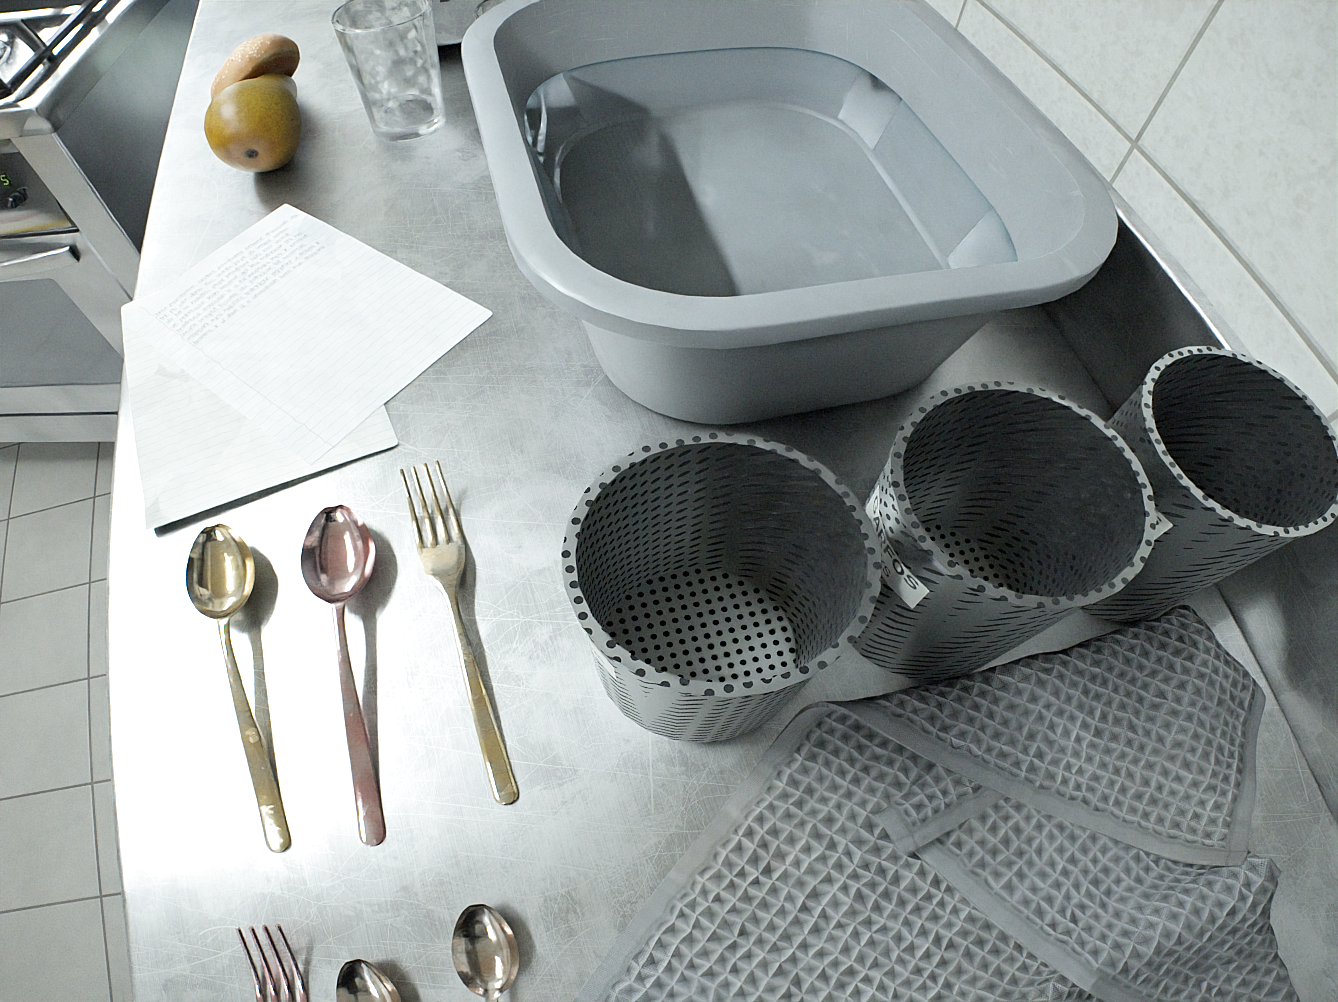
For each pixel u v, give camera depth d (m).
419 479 0.420
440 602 0.388
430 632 0.381
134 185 0.816
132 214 0.822
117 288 0.903
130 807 0.332
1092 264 0.326
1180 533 0.304
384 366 0.454
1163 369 0.314
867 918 0.323
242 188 0.534
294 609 0.383
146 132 0.818
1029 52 0.444
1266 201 0.324
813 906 0.325
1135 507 0.286
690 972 0.311
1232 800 0.335
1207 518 0.287
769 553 0.355
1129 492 0.291
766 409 0.426
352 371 0.451
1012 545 0.384
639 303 0.301
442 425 0.437
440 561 0.392
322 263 0.493
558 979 0.310
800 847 0.337
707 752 0.359
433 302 0.479
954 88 0.418
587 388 0.451
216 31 0.657
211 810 0.335
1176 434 0.376
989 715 0.352
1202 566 0.315
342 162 0.547
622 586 0.374
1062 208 0.364
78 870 1.053
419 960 0.310
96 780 1.122
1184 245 0.384
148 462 0.419
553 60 0.457
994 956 0.315
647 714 0.317
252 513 0.407
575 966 0.313
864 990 0.308
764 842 0.338
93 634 1.238
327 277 0.487
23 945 0.992
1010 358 0.475
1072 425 0.305
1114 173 0.416
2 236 0.804
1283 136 0.302
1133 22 0.357
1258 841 0.340
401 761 0.351
